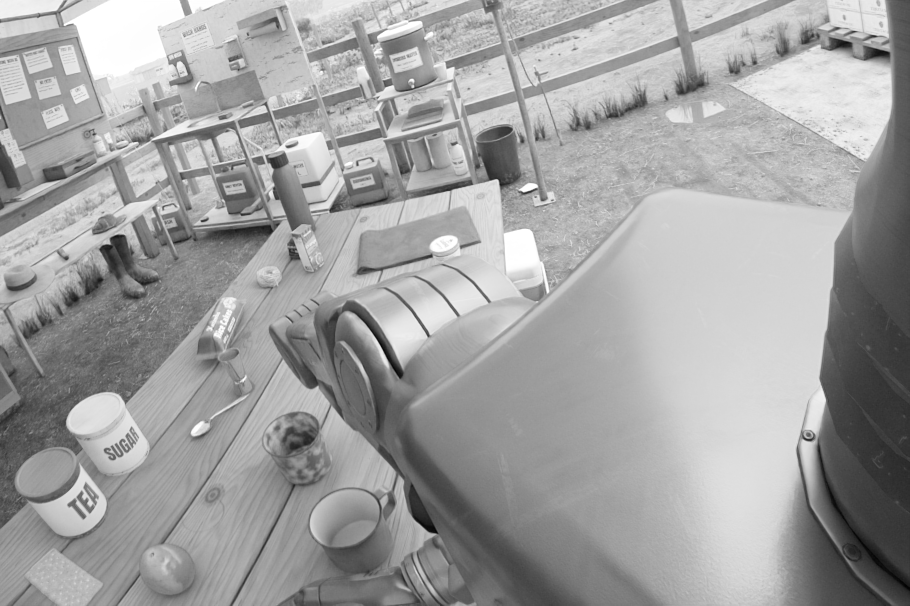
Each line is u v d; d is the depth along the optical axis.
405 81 2.795
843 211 0.077
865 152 0.940
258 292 1.073
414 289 0.220
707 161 1.649
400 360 0.181
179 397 0.733
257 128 7.096
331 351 0.262
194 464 0.548
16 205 2.253
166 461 0.564
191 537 0.402
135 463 0.558
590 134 2.594
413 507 0.130
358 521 0.377
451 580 0.163
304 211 1.317
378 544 0.312
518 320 0.138
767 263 0.086
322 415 0.598
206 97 3.791
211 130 3.208
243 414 0.649
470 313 0.180
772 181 1.233
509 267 1.316
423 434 0.107
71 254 2.500
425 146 2.923
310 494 0.445
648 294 0.110
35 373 1.981
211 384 0.755
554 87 2.890
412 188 2.718
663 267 0.116
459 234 0.991
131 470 0.549
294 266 1.152
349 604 0.197
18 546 0.384
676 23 2.427
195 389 0.750
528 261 1.298
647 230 0.137
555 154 2.573
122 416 0.587
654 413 0.071
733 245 0.102
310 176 3.091
